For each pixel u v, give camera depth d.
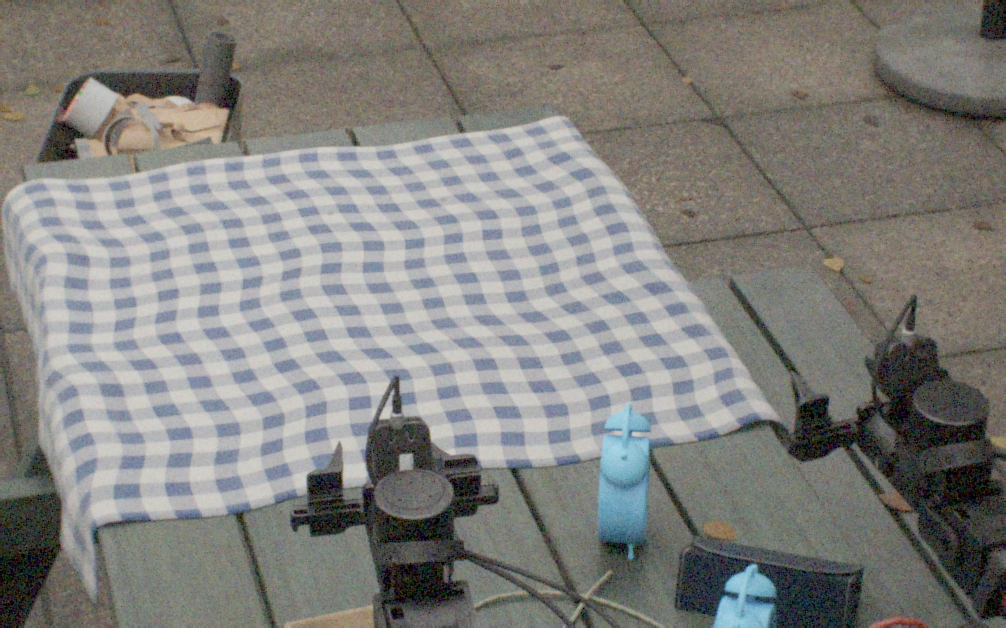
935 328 4.228
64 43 5.294
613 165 4.780
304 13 5.440
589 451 2.522
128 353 2.689
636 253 2.876
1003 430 3.943
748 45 5.289
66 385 2.626
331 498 1.977
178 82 3.964
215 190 3.039
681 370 2.663
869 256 4.456
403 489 1.863
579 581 2.327
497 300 2.798
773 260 4.441
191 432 2.553
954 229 4.548
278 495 2.451
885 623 1.717
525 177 3.071
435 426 2.564
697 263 4.431
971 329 4.225
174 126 3.780
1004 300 4.314
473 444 2.533
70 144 3.905
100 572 3.601
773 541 2.384
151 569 2.343
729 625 2.070
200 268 2.863
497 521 2.414
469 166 3.098
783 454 2.519
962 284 4.365
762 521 2.414
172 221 2.967
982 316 4.265
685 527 2.405
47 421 2.651
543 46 5.283
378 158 3.117
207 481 2.473
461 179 3.066
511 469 2.524
